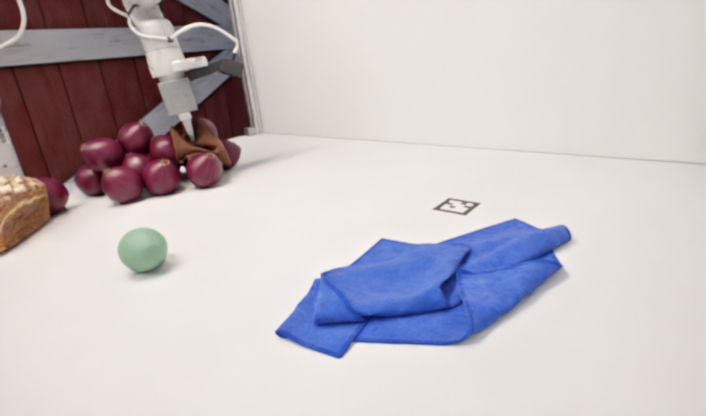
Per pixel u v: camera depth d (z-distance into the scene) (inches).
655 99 31.14
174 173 34.65
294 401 13.31
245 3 53.27
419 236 23.64
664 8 29.22
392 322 16.46
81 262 24.41
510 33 35.70
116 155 35.00
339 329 16.21
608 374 13.19
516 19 35.08
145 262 21.50
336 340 15.64
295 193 32.73
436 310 16.93
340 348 15.26
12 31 69.88
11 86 71.33
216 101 103.52
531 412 12.14
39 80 74.35
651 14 29.74
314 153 44.70
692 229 21.53
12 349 17.18
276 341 16.16
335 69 48.03
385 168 36.99
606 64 32.29
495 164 35.18
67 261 24.70
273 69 53.98
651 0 29.51
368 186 32.75
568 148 35.81
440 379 13.62
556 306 16.63
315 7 46.98
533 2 33.94
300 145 49.07
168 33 34.36
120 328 17.89
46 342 17.43
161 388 14.37
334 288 17.05
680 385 12.55
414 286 18.21
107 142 34.74
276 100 55.46
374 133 47.58
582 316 15.92
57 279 22.66
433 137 43.24
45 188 30.64
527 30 34.85
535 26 34.40
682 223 22.25
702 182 27.35
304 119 53.48
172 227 28.31
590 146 34.74
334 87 48.94
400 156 40.38
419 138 44.27
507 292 16.78
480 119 39.65
